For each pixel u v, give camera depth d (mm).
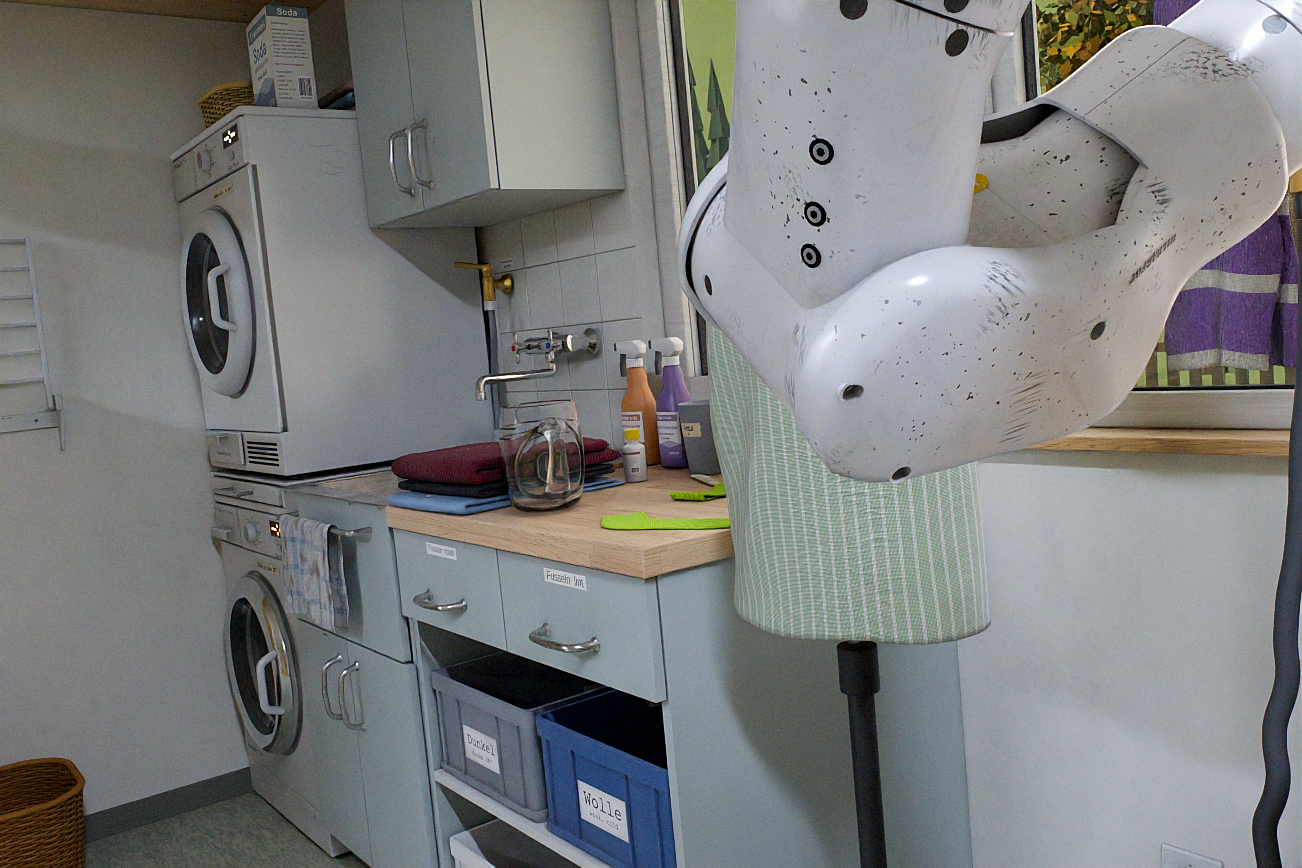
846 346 357
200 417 3041
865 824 1346
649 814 1543
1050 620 1659
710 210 429
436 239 2768
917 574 1181
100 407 2893
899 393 371
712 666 1496
